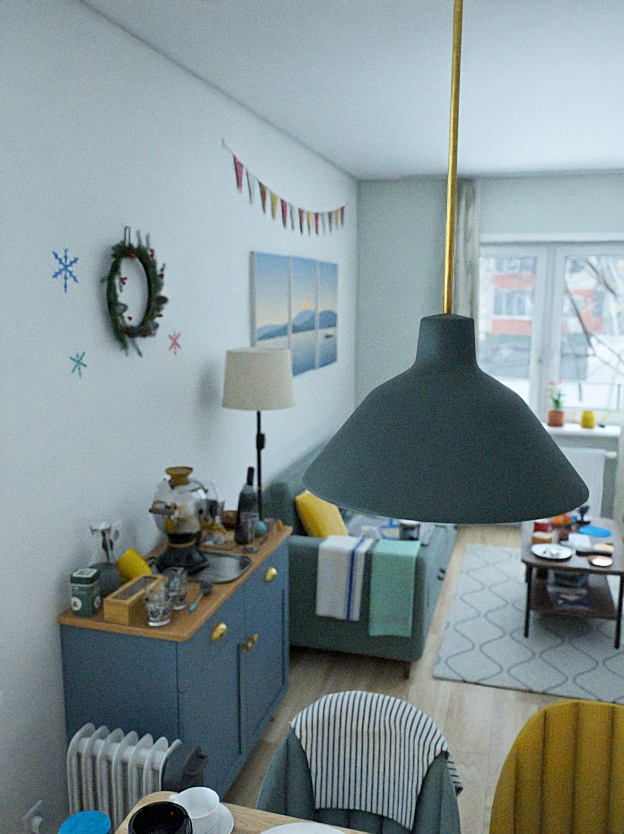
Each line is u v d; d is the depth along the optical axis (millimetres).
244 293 3487
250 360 3007
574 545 3989
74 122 2129
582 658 3656
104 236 2313
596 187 5181
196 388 3028
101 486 2373
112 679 2164
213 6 2167
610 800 1753
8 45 1846
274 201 3804
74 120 2129
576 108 3356
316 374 4782
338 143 4204
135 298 2517
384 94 3140
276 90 3086
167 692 2118
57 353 2111
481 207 5416
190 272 2917
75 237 2165
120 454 2476
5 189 1865
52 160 2041
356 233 5672
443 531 4237
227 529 2964
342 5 2155
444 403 764
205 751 2302
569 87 3010
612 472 5471
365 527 4001
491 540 5399
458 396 771
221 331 3247
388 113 3480
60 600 2188
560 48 2524
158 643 2098
